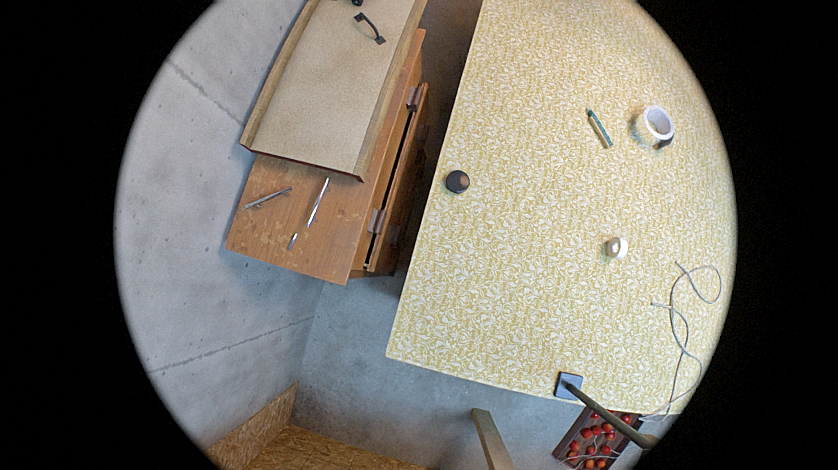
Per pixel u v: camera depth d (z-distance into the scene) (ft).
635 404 1.947
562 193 2.213
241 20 1.655
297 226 2.029
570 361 2.016
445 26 5.557
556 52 2.420
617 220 2.174
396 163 3.334
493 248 2.153
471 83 2.371
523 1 2.521
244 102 1.985
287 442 3.907
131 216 1.294
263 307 3.025
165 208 1.546
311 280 4.216
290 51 2.044
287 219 2.038
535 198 2.209
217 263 2.152
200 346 2.105
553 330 2.054
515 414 4.415
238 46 1.732
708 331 2.013
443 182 2.238
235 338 2.600
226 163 1.990
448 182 2.167
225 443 2.548
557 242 2.154
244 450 2.991
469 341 2.051
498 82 2.371
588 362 2.011
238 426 2.871
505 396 4.465
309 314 4.458
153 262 1.525
